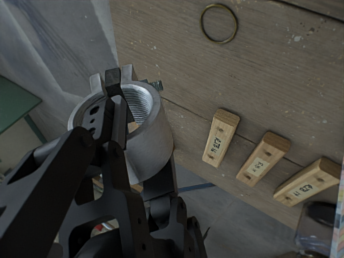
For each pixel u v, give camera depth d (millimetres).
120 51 379
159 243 109
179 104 396
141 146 134
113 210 88
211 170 498
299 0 205
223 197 2471
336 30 207
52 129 4126
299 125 298
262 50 254
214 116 339
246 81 293
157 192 151
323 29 211
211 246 4059
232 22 250
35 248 56
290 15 217
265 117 318
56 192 67
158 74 370
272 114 308
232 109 340
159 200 149
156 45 330
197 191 2717
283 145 317
